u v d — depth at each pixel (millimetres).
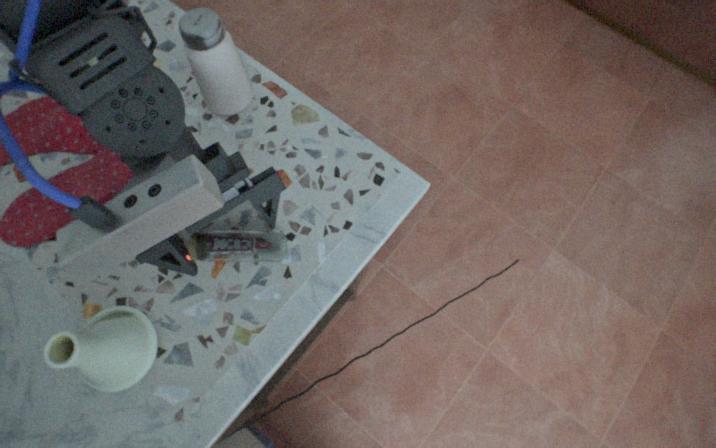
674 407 1043
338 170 398
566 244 1206
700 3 1253
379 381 1069
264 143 408
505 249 1200
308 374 1075
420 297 1149
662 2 1323
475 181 1278
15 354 337
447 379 1071
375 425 1031
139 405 324
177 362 334
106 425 318
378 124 1351
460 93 1399
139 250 210
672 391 1058
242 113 421
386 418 1037
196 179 195
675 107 1389
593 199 1259
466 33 1498
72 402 324
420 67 1437
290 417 1037
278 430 1026
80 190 379
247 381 331
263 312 349
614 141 1336
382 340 1107
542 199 1258
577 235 1216
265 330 346
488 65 1444
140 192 201
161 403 323
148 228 200
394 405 1048
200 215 210
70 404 323
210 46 334
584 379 1070
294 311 352
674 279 1168
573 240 1211
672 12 1325
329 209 383
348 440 1018
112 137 215
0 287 357
